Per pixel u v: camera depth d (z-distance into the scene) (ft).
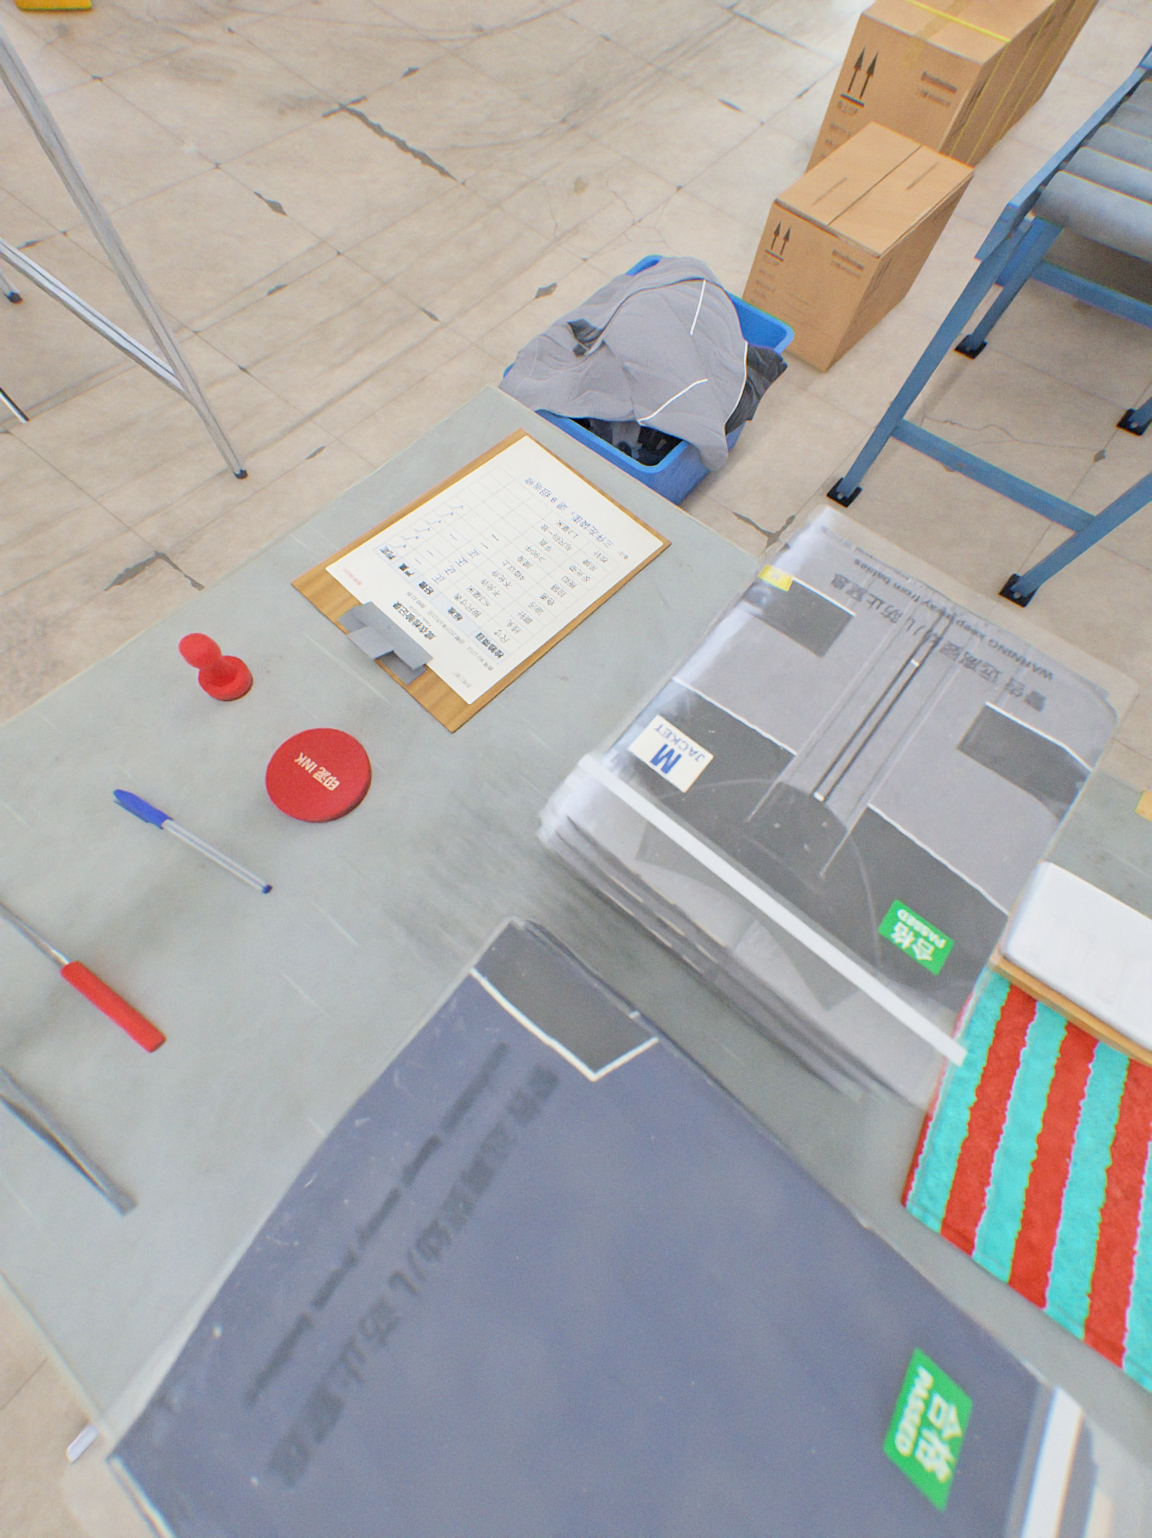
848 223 5.459
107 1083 1.366
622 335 4.115
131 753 1.663
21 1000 1.420
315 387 5.671
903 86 6.225
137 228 6.301
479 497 2.096
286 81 7.492
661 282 4.398
